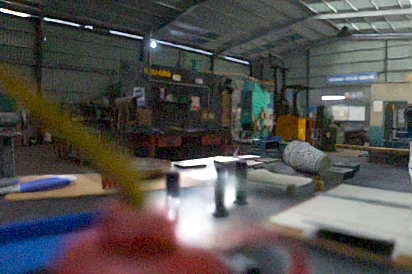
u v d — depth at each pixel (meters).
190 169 0.778
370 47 14.264
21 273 0.181
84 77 12.078
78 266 0.085
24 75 10.351
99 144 0.096
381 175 0.697
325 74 16.240
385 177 0.669
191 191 0.107
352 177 0.669
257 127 12.344
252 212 0.410
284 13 12.345
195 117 5.410
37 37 10.573
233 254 0.258
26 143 10.096
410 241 0.279
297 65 17.546
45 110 0.090
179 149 5.189
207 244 0.104
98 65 12.480
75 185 0.536
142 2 10.675
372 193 0.492
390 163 0.871
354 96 14.955
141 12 11.490
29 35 10.349
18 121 2.881
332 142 9.485
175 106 5.067
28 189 0.465
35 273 0.187
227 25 13.539
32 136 9.827
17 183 0.528
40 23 10.397
